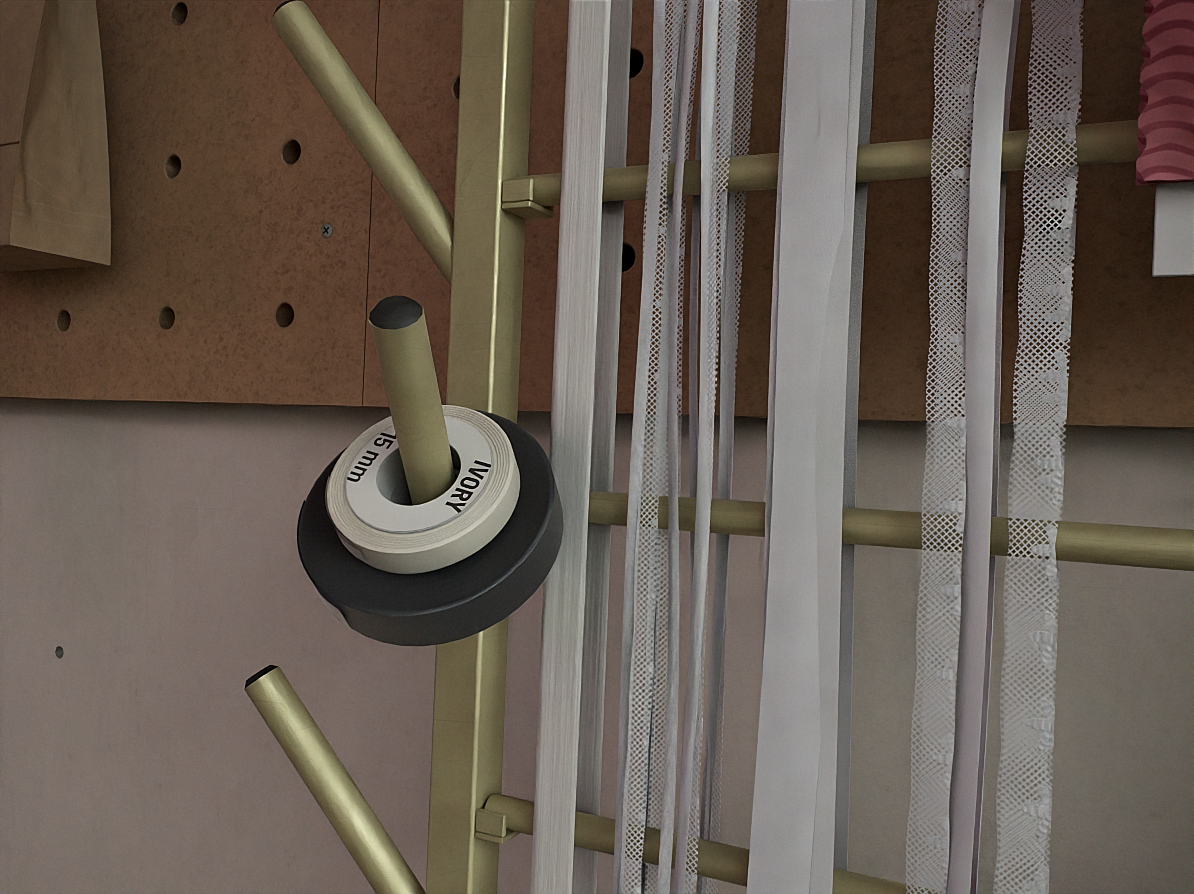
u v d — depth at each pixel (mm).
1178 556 341
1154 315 432
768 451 399
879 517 385
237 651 711
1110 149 353
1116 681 469
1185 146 331
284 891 688
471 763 456
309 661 682
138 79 709
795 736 390
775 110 507
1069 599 479
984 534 361
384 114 614
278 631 694
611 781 582
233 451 715
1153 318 432
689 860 415
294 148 657
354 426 668
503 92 455
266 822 696
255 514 705
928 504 508
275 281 650
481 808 457
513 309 468
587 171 437
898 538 381
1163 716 461
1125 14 438
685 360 525
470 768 456
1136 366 434
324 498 416
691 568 438
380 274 613
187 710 731
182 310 687
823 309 389
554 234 561
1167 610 461
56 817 791
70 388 735
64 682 790
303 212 641
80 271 733
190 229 685
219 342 671
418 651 643
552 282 561
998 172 363
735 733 550
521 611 610
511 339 468
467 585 378
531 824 448
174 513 740
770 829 393
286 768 689
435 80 598
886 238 482
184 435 737
